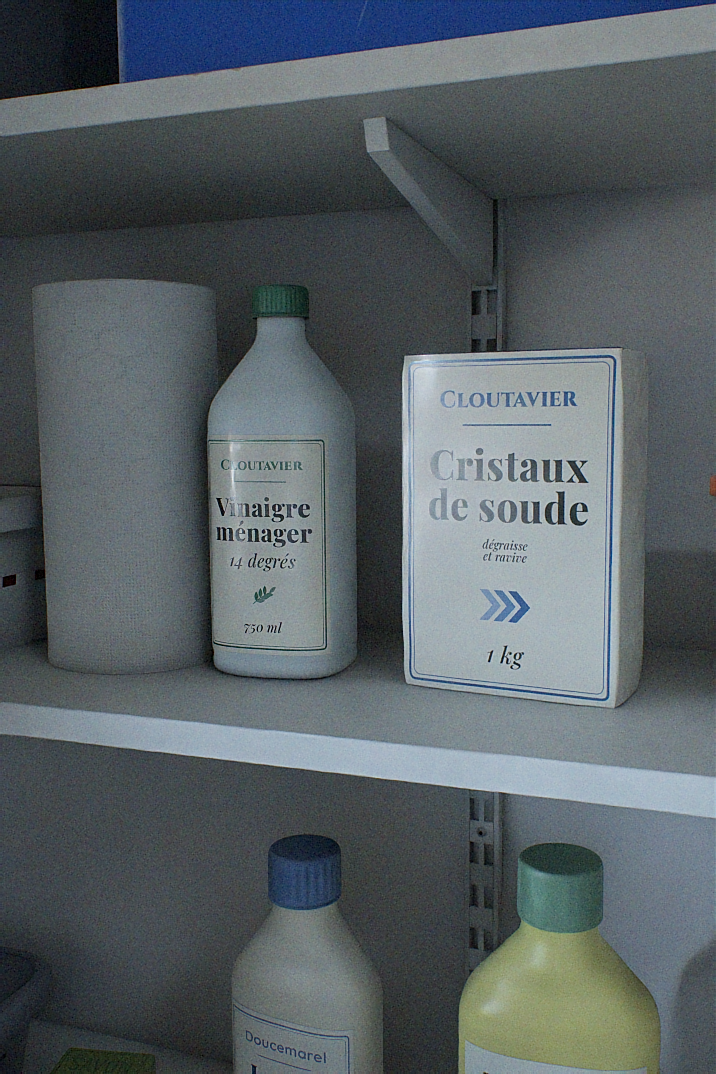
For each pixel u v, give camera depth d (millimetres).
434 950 790
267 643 610
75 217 752
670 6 435
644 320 688
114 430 614
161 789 858
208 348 648
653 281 684
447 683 589
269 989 648
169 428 625
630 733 508
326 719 535
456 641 583
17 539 694
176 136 536
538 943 581
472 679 582
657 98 478
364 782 795
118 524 620
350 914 811
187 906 862
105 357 610
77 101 516
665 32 421
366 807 796
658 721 527
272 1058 651
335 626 615
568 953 575
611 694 548
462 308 729
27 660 670
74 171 611
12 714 571
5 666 655
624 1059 566
